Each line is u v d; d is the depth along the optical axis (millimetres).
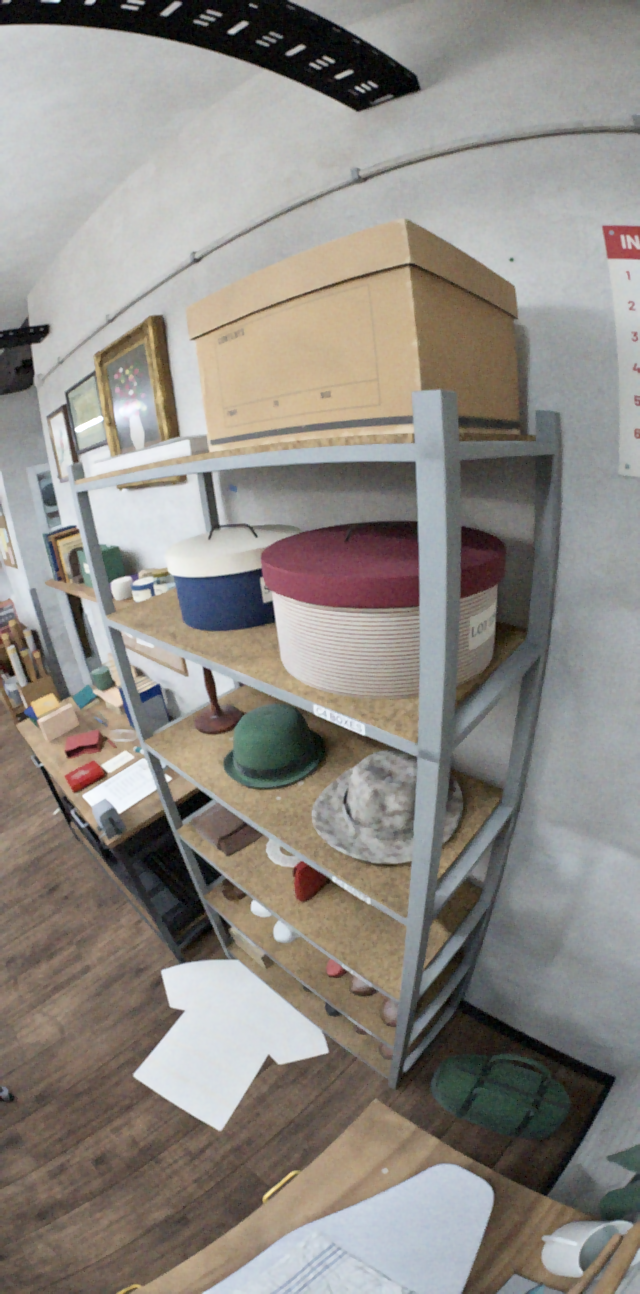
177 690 2037
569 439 627
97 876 2378
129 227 984
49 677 3704
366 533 779
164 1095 1353
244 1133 1228
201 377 606
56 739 2050
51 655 3643
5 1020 1572
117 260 1094
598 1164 696
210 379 596
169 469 675
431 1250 369
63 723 2072
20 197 762
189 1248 802
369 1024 1187
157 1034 1594
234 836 1413
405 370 411
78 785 1700
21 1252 629
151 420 1298
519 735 876
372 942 1080
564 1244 318
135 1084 1388
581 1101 1134
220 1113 1296
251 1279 340
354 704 645
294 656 702
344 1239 407
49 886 2310
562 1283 273
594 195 357
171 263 968
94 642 2591
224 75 441
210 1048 1542
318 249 383
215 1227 888
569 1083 1213
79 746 1976
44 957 1904
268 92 486
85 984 1790
